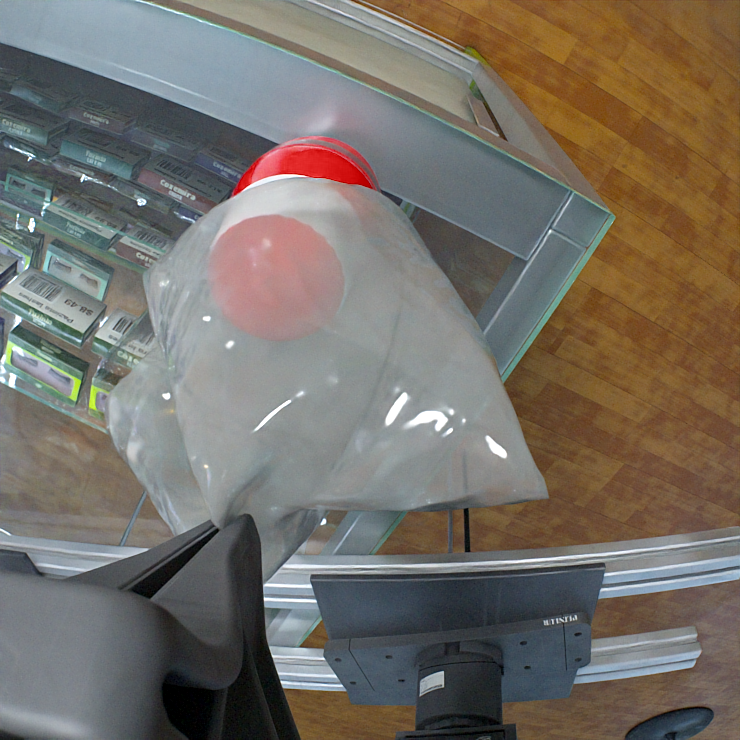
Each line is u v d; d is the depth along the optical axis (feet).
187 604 0.262
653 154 3.745
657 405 4.852
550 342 4.629
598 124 3.691
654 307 4.371
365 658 1.427
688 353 4.552
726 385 4.676
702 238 4.020
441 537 5.919
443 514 5.736
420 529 5.877
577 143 3.783
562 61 3.494
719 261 4.097
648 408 4.877
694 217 3.944
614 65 3.455
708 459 5.126
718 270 4.137
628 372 4.705
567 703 7.856
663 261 4.161
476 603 1.312
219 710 0.196
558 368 4.749
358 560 1.408
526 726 8.359
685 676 7.392
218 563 0.331
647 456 5.159
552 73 3.547
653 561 1.263
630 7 3.221
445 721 1.216
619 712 8.049
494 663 1.337
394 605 1.338
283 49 0.847
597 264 4.240
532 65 3.535
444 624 1.368
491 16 3.390
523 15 3.360
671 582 1.271
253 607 0.421
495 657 1.335
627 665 1.487
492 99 1.907
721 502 5.415
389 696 1.605
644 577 1.262
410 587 1.295
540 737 8.617
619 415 4.942
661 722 8.110
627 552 1.304
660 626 6.639
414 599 1.319
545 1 3.289
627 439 5.073
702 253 4.083
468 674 1.283
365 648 1.400
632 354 4.612
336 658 1.456
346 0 2.506
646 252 4.141
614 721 8.247
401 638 1.399
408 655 1.403
